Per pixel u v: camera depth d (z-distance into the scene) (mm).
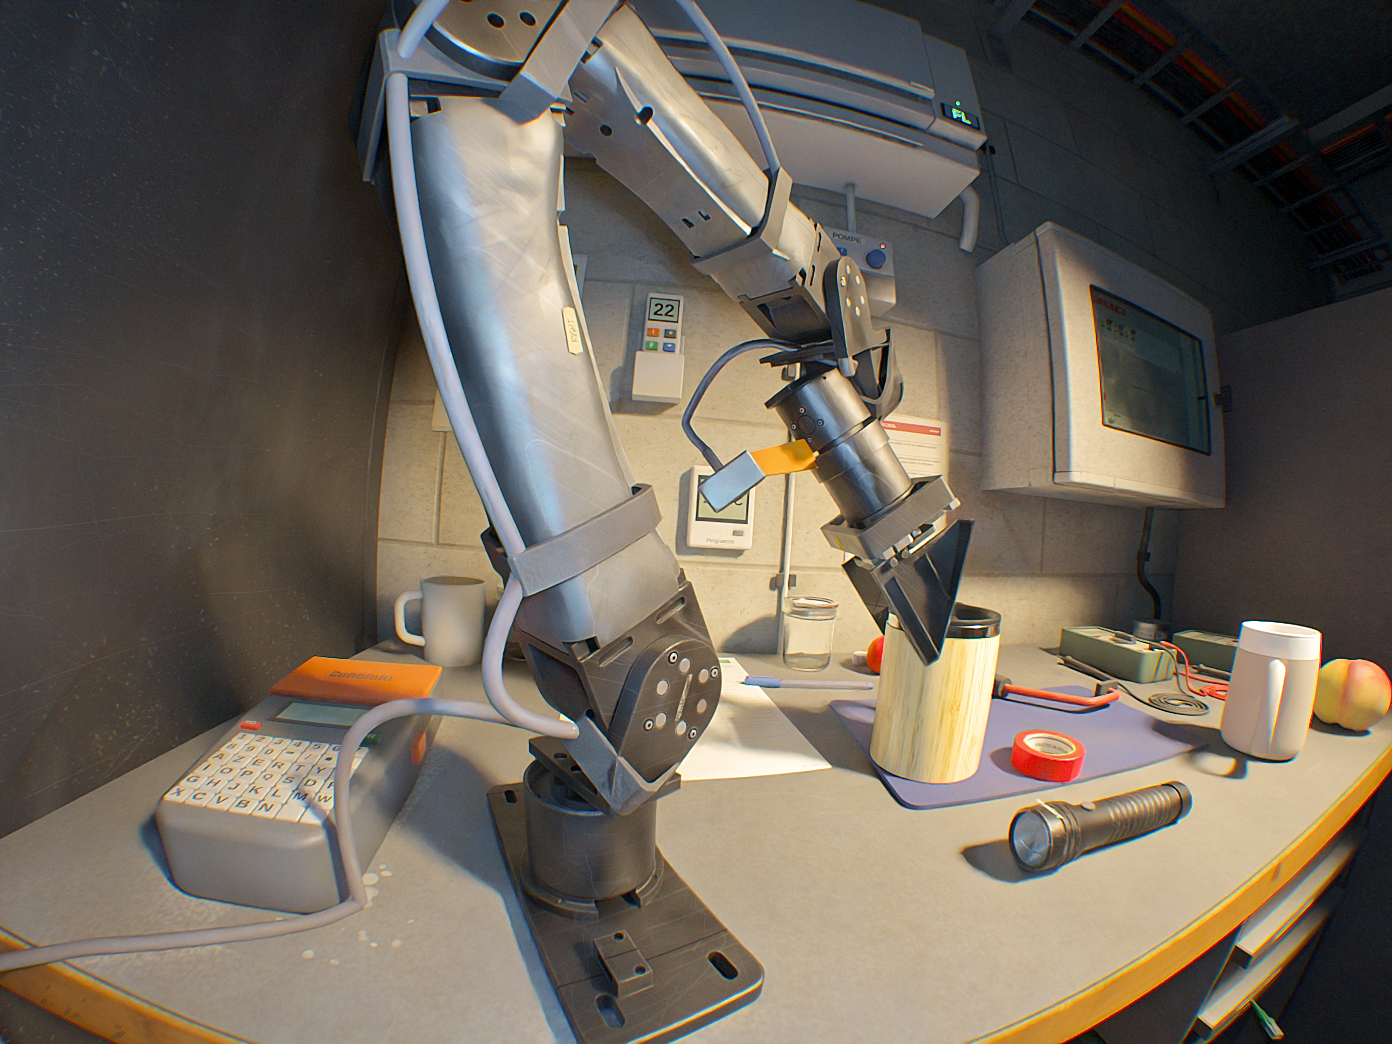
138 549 203
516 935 152
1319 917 229
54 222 109
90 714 151
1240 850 151
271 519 358
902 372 707
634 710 164
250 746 172
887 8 730
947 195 644
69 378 140
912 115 536
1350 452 390
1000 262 658
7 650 105
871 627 695
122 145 132
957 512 718
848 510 325
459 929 147
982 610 343
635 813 174
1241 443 601
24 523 119
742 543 648
